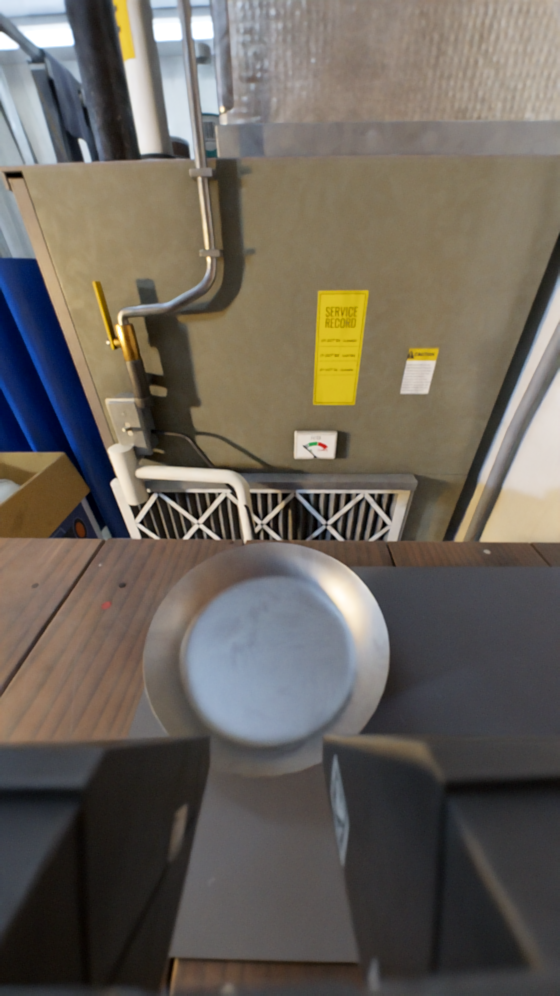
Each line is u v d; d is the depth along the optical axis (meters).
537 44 0.345
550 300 0.491
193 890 0.135
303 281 0.467
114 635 0.238
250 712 0.182
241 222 0.429
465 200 0.410
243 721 0.178
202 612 0.235
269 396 0.568
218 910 0.131
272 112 0.382
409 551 0.306
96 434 1.314
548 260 0.444
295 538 0.752
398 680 0.206
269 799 0.160
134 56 0.493
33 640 0.235
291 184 0.406
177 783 0.069
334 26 0.343
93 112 0.414
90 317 0.500
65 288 0.478
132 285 0.474
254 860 0.143
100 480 1.362
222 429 0.607
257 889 0.136
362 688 0.180
